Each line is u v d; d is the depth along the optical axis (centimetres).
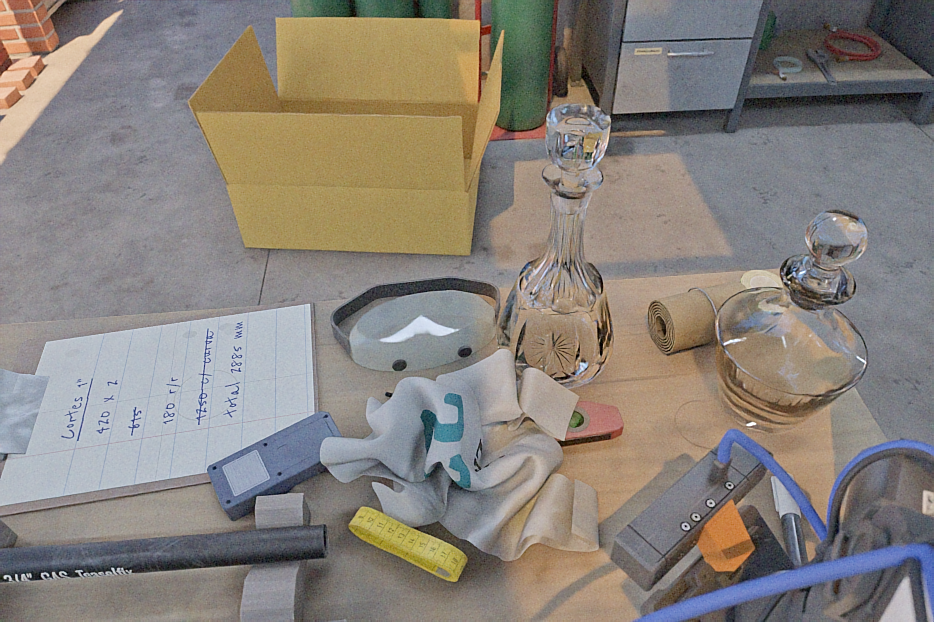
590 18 272.5
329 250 214.6
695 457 62.7
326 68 233.8
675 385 69.0
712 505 39.8
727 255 211.4
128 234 221.7
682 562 55.4
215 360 71.4
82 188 242.0
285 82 236.3
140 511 59.0
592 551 56.2
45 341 73.7
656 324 72.1
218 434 64.5
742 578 40.6
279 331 74.5
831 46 274.0
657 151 256.4
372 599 53.4
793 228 221.3
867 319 190.4
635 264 208.5
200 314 77.1
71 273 207.7
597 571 54.9
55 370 70.5
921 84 258.4
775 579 26.4
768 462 39.2
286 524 55.2
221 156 189.0
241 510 57.6
